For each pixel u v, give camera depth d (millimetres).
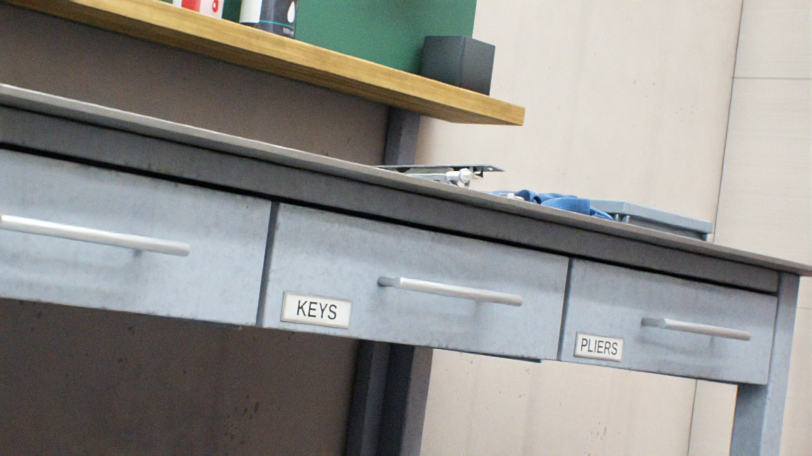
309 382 2797
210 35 2353
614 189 3378
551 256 2063
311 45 2494
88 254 1561
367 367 2850
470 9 2939
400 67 2821
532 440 3239
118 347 2506
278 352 2742
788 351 2486
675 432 3593
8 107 1496
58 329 2426
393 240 1857
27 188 1508
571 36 3245
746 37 3654
